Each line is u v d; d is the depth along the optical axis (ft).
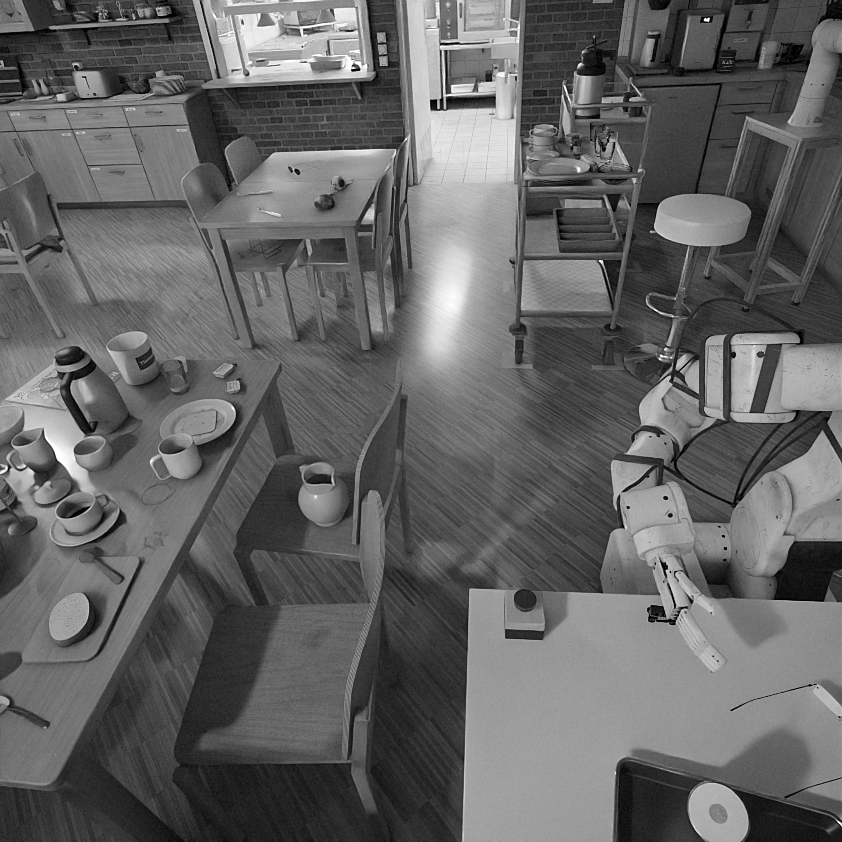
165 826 4.175
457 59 25.615
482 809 2.747
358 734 3.313
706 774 2.804
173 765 5.282
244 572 5.441
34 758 3.078
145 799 5.081
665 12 13.245
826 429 3.278
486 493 7.635
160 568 3.993
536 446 8.276
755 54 13.619
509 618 3.311
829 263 11.057
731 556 5.352
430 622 6.238
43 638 3.595
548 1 14.118
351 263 9.416
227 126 16.864
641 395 9.032
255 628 4.621
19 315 12.390
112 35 15.675
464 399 9.219
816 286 11.335
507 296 11.762
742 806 2.248
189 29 15.373
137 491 4.589
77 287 13.304
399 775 5.108
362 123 16.386
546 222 9.876
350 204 9.414
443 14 22.708
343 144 16.819
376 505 3.717
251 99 16.310
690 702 3.067
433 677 5.770
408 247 12.687
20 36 15.957
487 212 15.409
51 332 11.726
